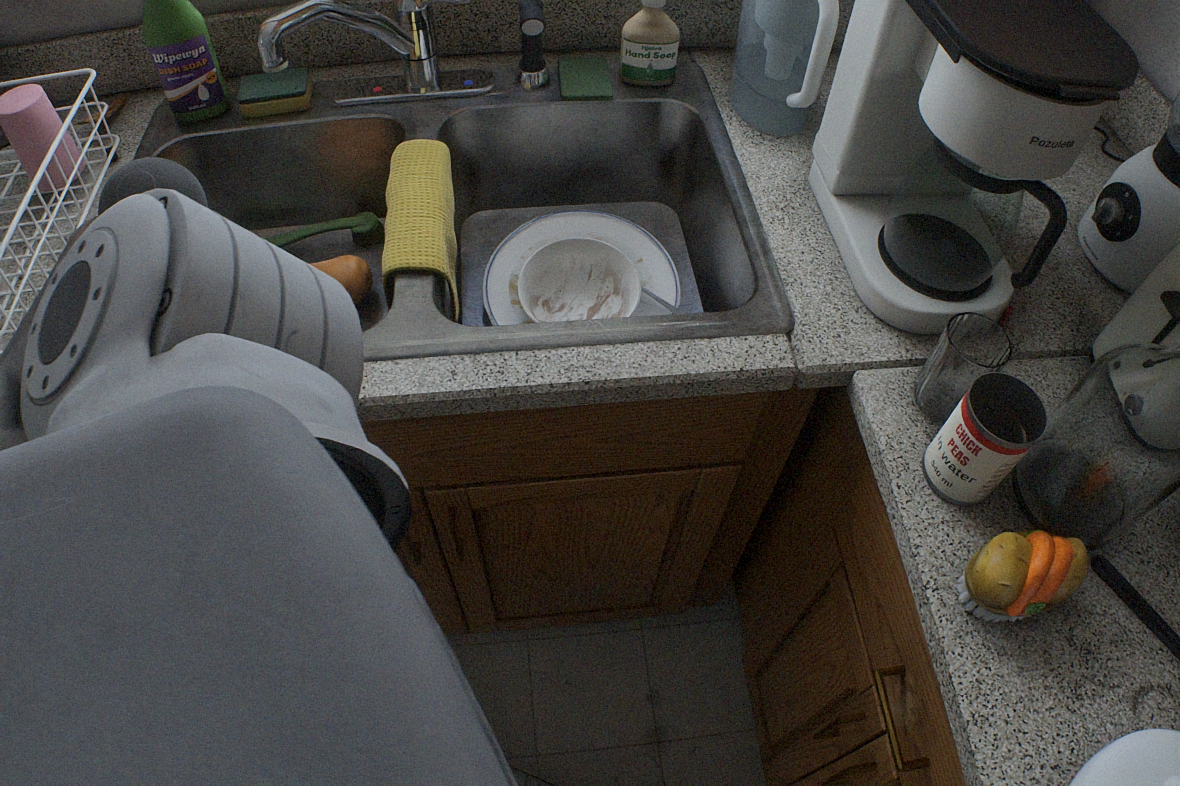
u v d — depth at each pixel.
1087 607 0.627
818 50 0.817
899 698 0.749
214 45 0.997
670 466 0.952
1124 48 0.576
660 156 1.094
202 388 0.168
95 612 0.133
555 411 0.825
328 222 1.072
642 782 1.369
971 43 0.554
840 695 0.921
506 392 0.746
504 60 1.069
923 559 0.655
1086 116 0.571
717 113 1.002
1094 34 0.585
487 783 0.128
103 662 0.127
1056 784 0.541
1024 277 0.721
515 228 1.123
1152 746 0.472
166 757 0.119
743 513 1.136
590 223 1.067
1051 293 0.845
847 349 0.784
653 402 0.831
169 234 0.228
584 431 0.864
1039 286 0.851
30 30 0.936
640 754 1.399
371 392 0.737
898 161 0.827
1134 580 0.641
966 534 0.668
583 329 0.784
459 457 0.881
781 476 1.165
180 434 0.155
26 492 0.146
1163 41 0.943
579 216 1.070
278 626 0.134
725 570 1.322
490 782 0.129
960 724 0.585
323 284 0.285
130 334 0.214
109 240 0.230
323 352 0.269
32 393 0.230
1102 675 0.591
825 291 0.829
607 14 1.044
